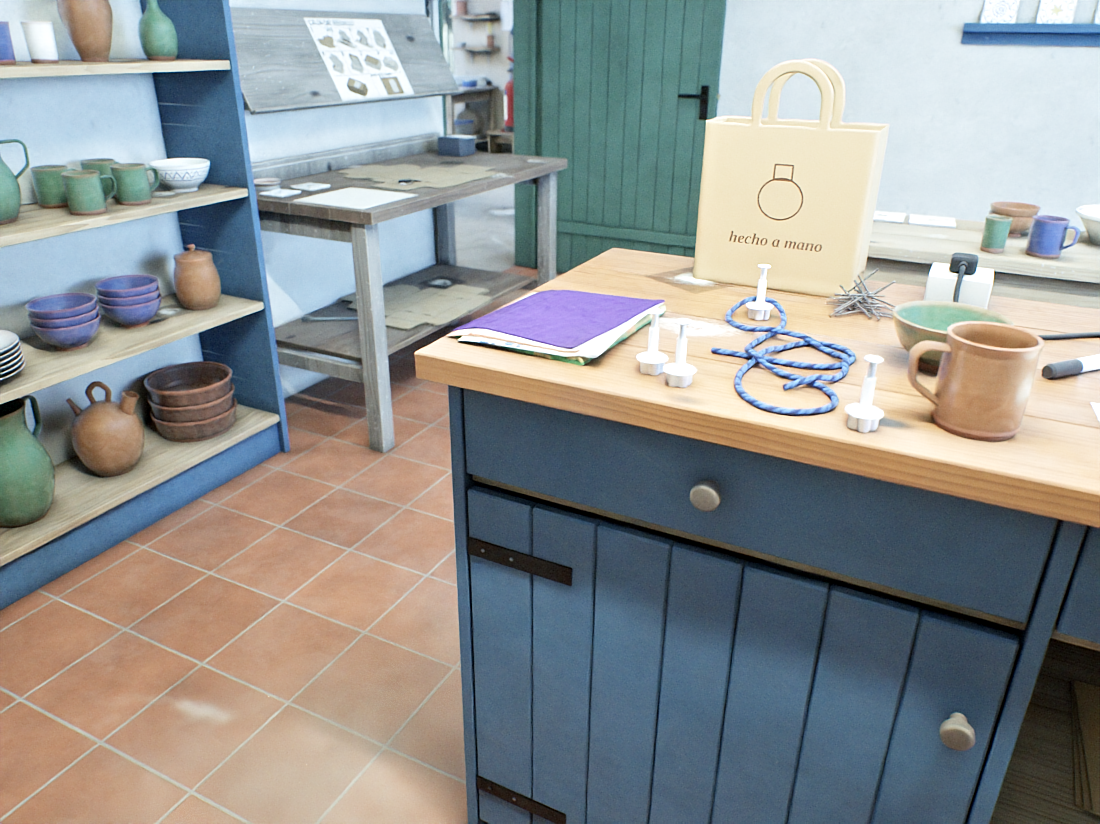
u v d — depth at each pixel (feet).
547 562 3.572
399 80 10.352
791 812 3.471
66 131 7.219
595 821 4.063
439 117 12.027
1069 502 2.393
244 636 6.258
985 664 2.833
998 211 7.650
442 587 6.834
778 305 3.724
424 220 12.196
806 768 3.349
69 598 6.653
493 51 30.632
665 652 3.464
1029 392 2.593
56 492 7.272
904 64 12.315
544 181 11.261
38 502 6.723
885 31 12.271
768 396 2.946
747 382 3.063
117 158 7.692
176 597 6.679
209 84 7.558
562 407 3.085
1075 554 2.565
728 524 3.096
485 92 30.527
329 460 8.832
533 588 3.676
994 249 7.135
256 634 6.280
